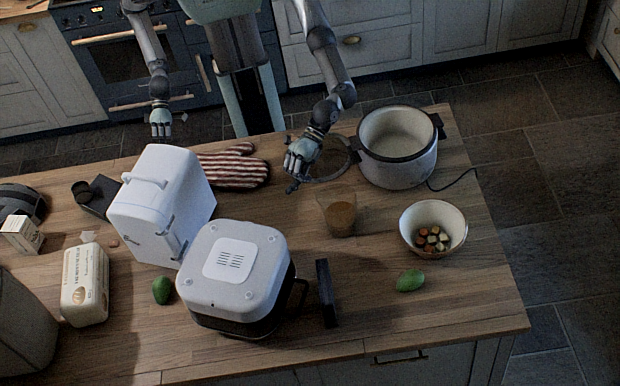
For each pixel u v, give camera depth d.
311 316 1.711
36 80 3.291
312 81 3.506
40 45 3.130
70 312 1.704
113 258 1.934
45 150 3.647
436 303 1.685
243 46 2.349
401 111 1.978
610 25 3.211
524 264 2.733
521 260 2.747
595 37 3.384
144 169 1.760
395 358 1.769
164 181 1.724
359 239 1.854
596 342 2.464
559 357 2.446
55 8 2.956
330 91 1.721
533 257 2.749
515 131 3.243
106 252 1.953
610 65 3.267
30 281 1.920
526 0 3.235
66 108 3.477
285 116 3.556
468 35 3.376
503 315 1.636
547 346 2.481
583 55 3.545
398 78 3.634
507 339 1.728
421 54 3.436
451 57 3.477
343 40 3.302
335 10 3.156
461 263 1.754
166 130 2.096
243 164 2.082
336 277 1.780
